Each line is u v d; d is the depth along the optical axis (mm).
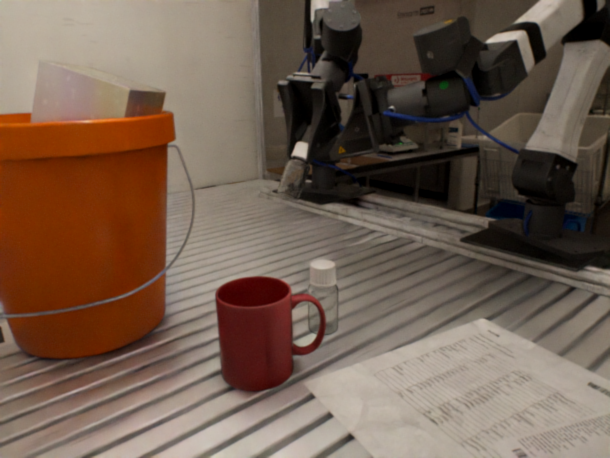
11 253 496
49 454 412
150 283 554
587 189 2487
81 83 499
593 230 2520
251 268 826
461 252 861
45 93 506
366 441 418
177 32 1328
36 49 1120
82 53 1182
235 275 792
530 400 467
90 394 492
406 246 915
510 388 486
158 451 421
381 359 542
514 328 620
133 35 1251
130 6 1231
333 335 597
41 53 1129
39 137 443
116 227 519
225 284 518
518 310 651
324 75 750
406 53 4813
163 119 538
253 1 1432
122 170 505
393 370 521
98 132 466
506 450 404
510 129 3018
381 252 891
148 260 571
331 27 706
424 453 403
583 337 603
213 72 1426
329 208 1118
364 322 630
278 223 1085
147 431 437
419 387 491
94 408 470
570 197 769
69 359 556
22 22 1089
